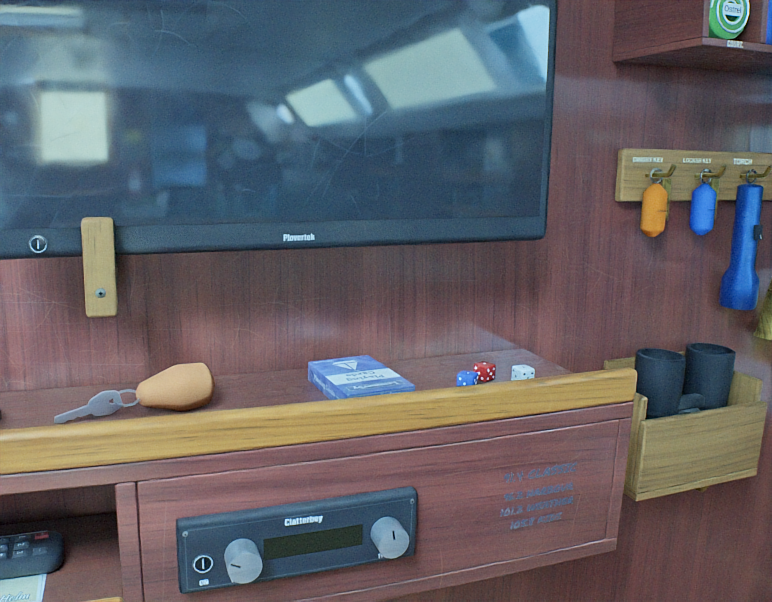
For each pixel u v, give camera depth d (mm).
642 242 721
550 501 531
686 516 815
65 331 571
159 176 481
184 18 468
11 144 451
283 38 489
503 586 751
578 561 776
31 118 451
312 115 504
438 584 515
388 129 522
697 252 746
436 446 493
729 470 704
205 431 440
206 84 479
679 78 700
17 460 409
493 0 528
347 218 526
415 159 533
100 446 422
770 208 768
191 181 488
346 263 631
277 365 629
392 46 512
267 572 458
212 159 490
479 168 549
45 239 467
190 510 448
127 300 581
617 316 729
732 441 698
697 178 714
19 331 561
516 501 522
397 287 649
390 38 510
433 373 618
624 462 547
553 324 707
